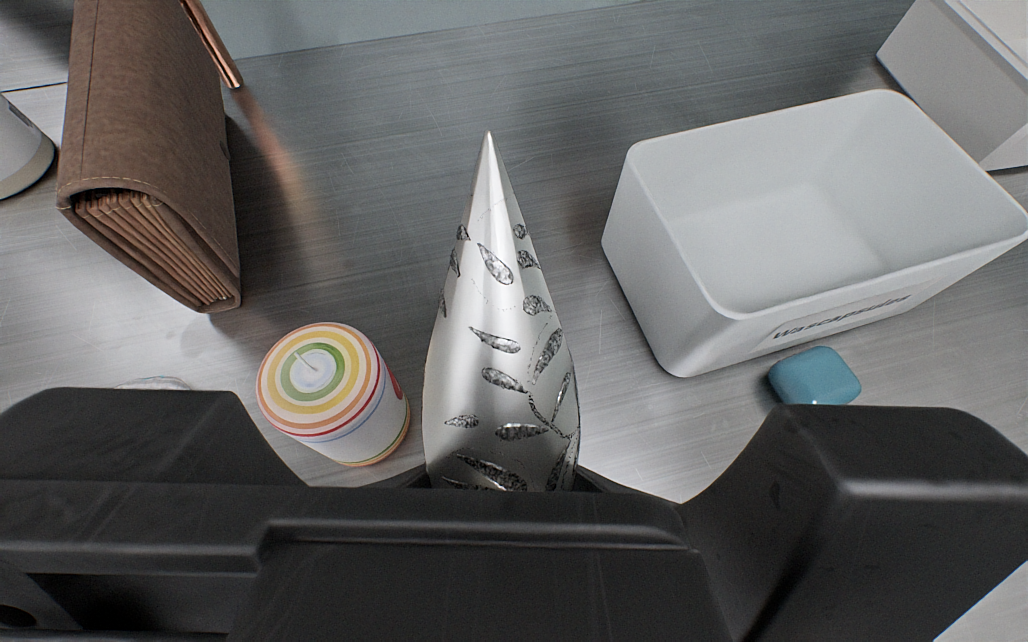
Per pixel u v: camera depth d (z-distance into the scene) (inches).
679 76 14.68
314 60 14.94
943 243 9.84
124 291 10.98
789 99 14.21
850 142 11.09
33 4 12.52
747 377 10.08
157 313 10.72
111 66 8.41
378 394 7.25
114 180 7.24
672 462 9.25
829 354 9.48
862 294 8.12
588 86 14.43
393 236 11.76
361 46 15.29
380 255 11.49
